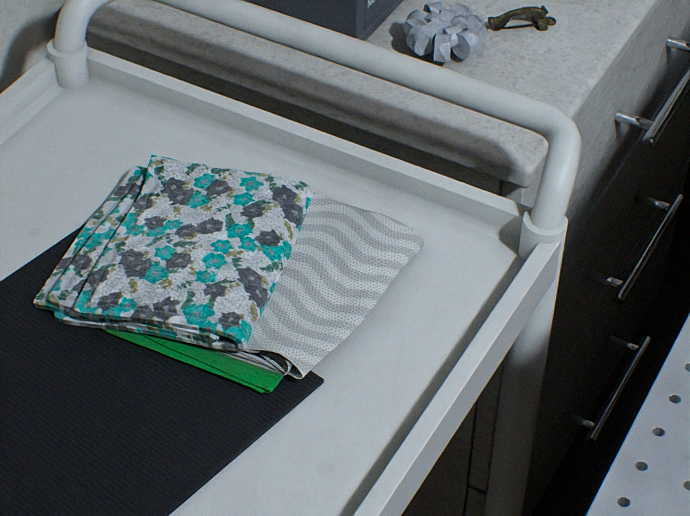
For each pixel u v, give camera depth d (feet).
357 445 2.894
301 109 3.889
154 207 3.296
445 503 4.653
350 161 3.432
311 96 3.758
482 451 4.407
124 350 3.051
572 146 3.208
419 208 3.389
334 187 3.440
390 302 3.175
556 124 3.263
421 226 3.348
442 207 3.372
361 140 3.849
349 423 2.934
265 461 2.864
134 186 3.372
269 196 3.265
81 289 3.114
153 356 3.040
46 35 4.123
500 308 3.065
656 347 6.268
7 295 3.161
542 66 3.838
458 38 3.785
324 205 3.334
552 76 3.808
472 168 3.634
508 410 3.604
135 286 3.070
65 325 3.100
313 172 3.477
